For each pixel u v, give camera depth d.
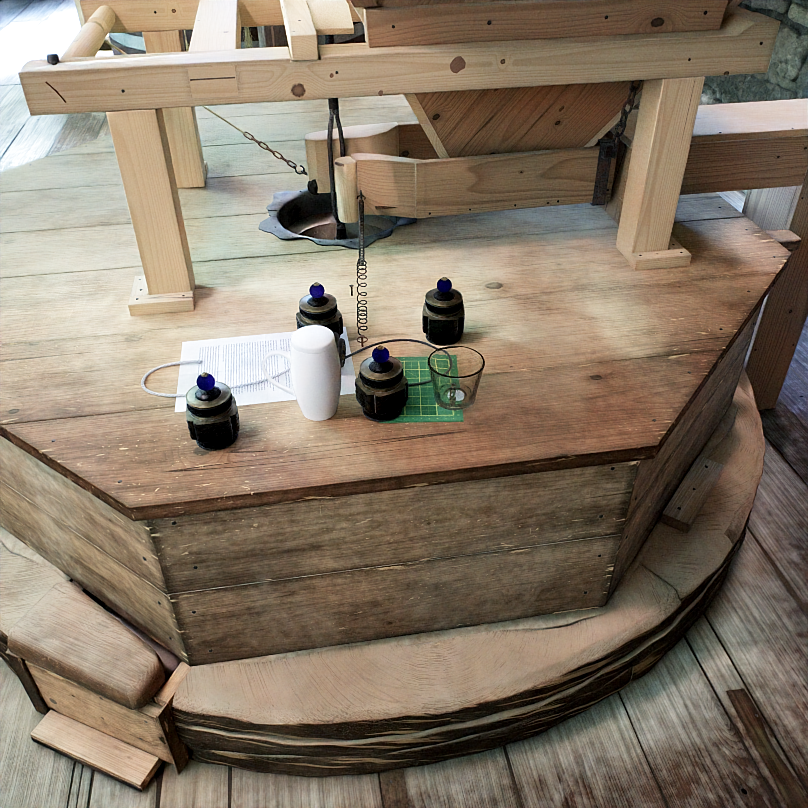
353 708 1.286
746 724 1.459
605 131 1.679
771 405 2.215
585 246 1.700
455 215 1.837
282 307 1.505
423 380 1.302
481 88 1.368
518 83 1.373
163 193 1.389
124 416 1.239
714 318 1.455
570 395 1.270
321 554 1.232
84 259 1.677
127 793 1.374
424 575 1.303
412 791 1.371
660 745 1.431
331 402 1.203
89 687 1.309
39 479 1.321
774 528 1.858
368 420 1.224
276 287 1.569
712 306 1.490
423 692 1.305
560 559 1.336
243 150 2.206
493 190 1.704
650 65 1.391
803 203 1.830
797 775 1.389
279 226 1.791
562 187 1.727
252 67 1.287
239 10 1.766
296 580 1.259
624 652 1.420
